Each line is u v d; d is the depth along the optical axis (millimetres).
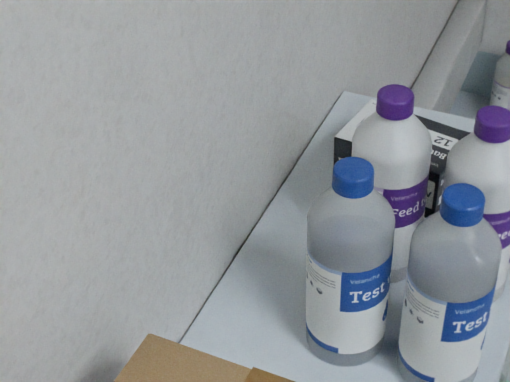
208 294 828
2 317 521
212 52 706
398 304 807
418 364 708
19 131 493
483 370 744
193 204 745
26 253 529
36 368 571
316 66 963
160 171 672
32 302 548
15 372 549
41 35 490
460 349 685
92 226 596
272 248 869
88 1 525
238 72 765
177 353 569
